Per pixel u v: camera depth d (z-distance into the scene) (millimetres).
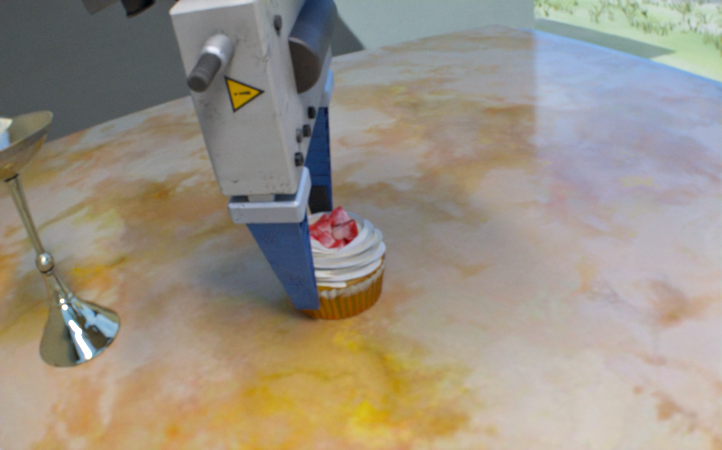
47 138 1988
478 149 534
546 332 304
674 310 298
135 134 726
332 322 338
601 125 555
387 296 354
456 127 590
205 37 188
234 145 220
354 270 323
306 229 277
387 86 750
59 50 1881
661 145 497
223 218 474
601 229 386
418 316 333
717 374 247
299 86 236
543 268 357
